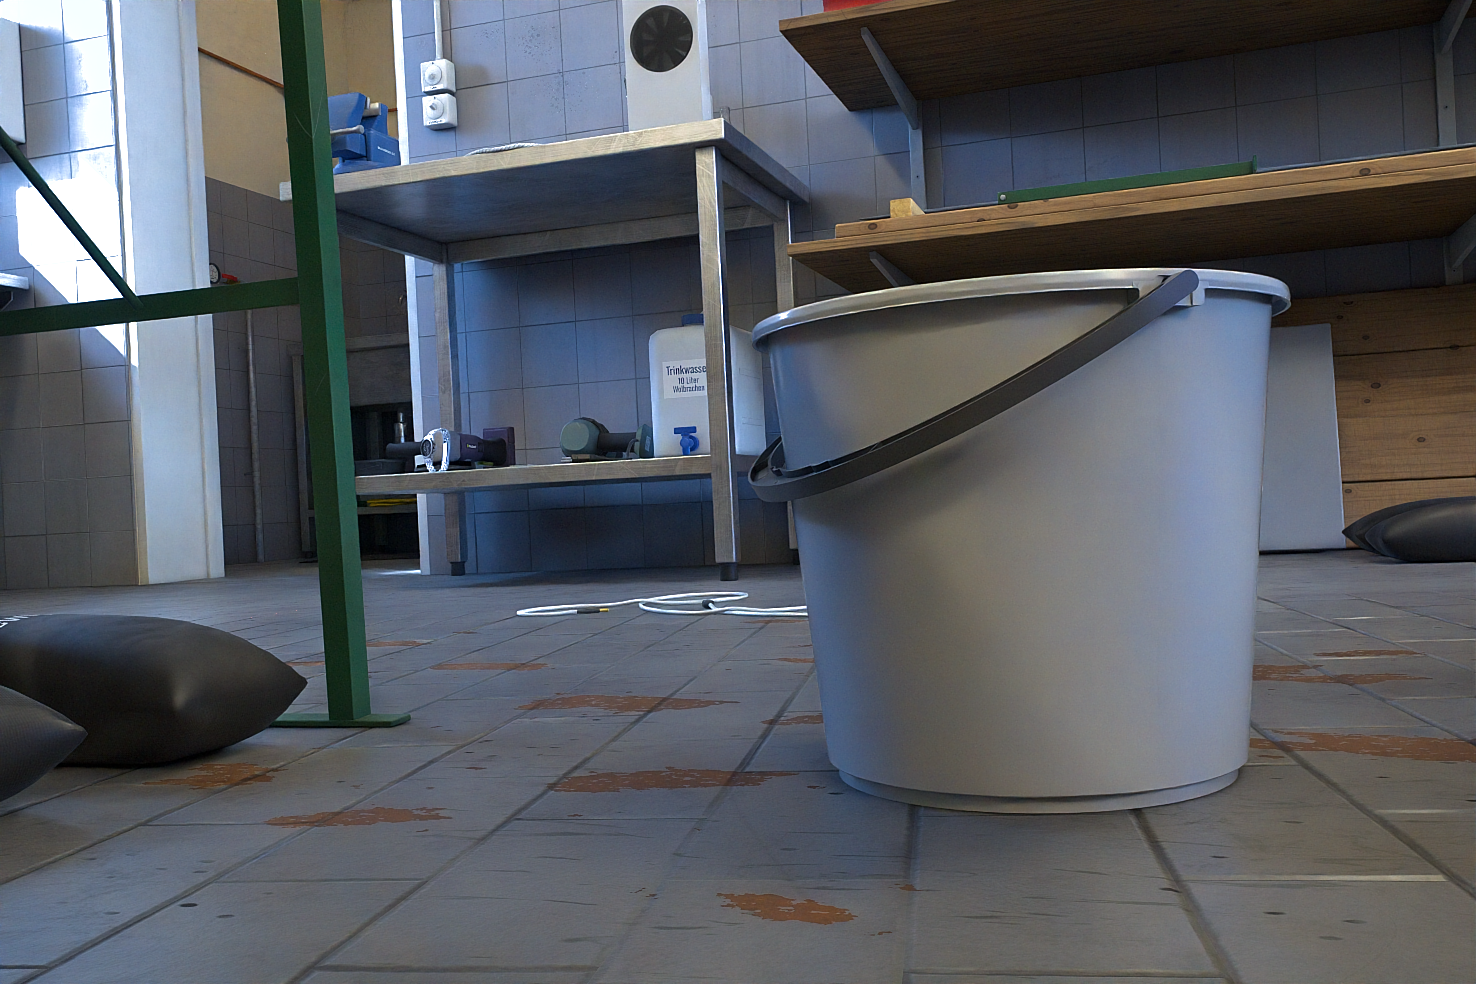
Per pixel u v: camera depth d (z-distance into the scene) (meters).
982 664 0.598
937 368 0.591
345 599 0.950
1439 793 0.608
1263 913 0.453
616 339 3.141
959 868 0.523
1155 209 2.196
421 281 3.310
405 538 5.879
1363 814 0.576
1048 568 0.587
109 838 0.650
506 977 0.427
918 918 0.464
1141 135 2.754
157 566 3.635
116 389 3.620
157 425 3.661
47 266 3.691
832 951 0.435
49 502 3.698
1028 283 0.568
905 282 2.664
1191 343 0.590
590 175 2.621
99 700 0.818
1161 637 0.596
